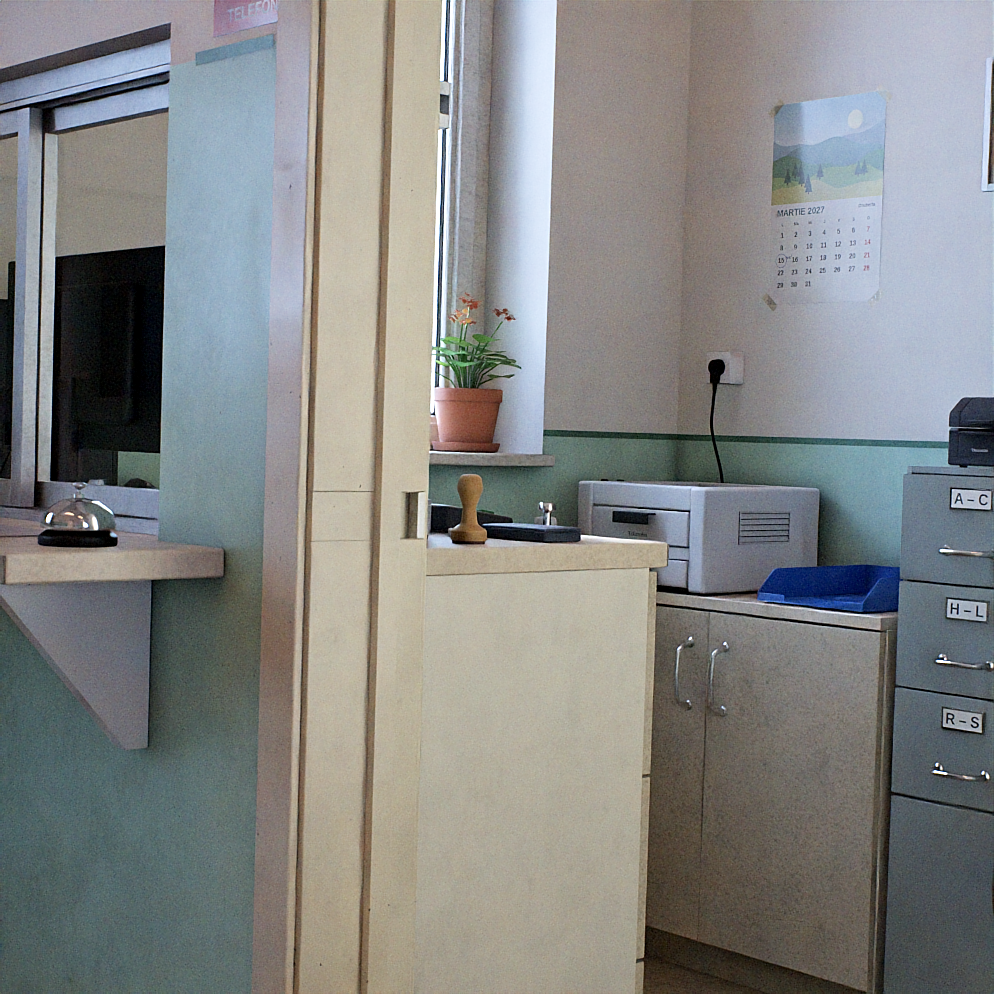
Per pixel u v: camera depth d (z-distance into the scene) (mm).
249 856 1948
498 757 2175
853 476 3880
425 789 2100
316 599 1873
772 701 3543
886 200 3817
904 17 3784
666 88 4179
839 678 3424
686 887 3709
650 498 3782
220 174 1990
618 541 2343
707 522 3672
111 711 2063
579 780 2268
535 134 3985
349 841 1917
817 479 3951
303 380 1860
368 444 1910
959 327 3684
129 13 2133
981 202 3647
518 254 4026
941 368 3716
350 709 1910
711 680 3602
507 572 2166
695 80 4213
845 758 3413
